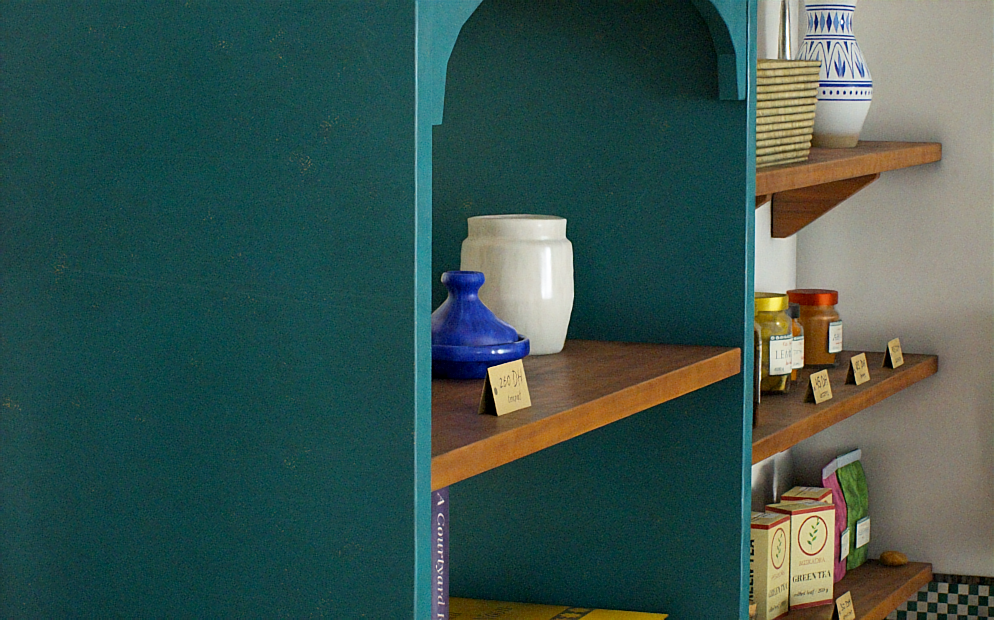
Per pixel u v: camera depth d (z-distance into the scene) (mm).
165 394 1771
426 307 1713
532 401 2001
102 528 1798
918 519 3644
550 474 2414
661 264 2359
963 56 3568
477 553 2447
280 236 1729
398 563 1717
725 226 2334
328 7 1703
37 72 1788
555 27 2377
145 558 1787
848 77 3384
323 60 1708
